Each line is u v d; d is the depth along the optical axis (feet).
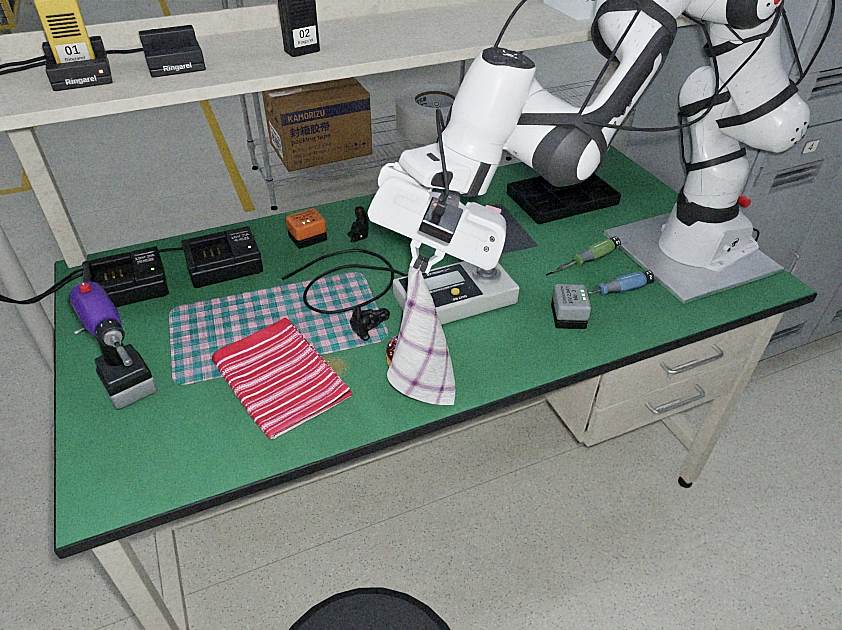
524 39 3.978
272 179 9.414
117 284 4.165
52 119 3.197
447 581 5.400
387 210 2.960
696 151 4.231
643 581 5.409
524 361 3.931
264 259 4.701
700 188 4.296
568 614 5.199
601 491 6.064
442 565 5.506
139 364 3.558
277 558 5.545
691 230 4.483
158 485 3.256
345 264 4.661
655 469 6.253
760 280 4.546
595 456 6.364
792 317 6.702
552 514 5.879
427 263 3.083
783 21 4.418
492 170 2.786
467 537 5.702
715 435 5.550
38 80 3.444
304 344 3.934
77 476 3.294
